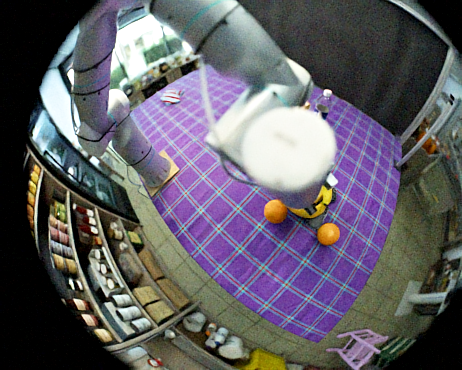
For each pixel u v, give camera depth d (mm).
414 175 1094
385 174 578
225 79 1004
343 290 350
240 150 189
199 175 586
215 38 127
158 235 1225
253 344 643
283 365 397
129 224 1065
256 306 346
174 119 777
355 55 575
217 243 457
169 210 509
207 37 122
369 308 749
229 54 147
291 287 378
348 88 794
